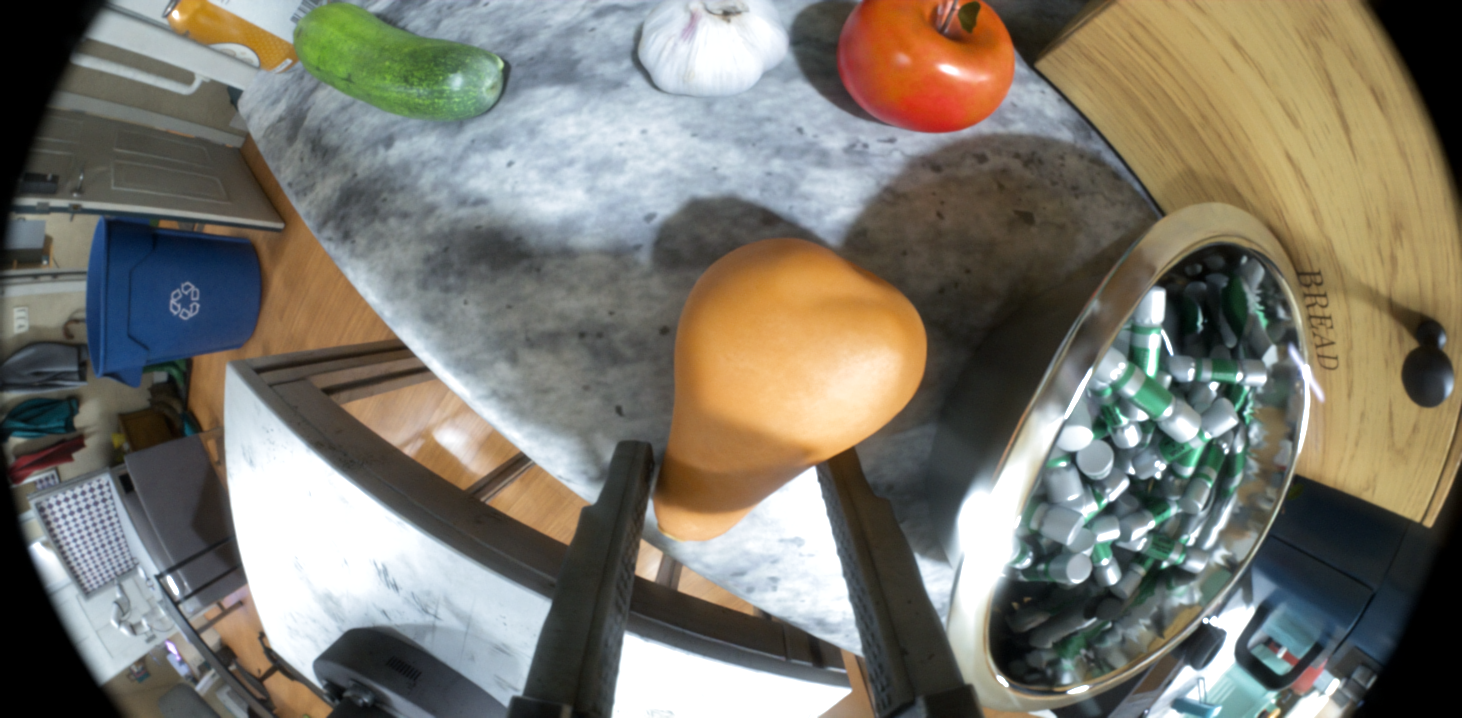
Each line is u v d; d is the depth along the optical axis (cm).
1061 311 11.0
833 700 17.6
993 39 8.8
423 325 15.2
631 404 15.6
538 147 14.4
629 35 13.8
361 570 17.0
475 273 15.0
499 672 17.6
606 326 15.2
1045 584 15.7
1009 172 14.4
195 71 20.4
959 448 12.7
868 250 14.9
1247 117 6.2
